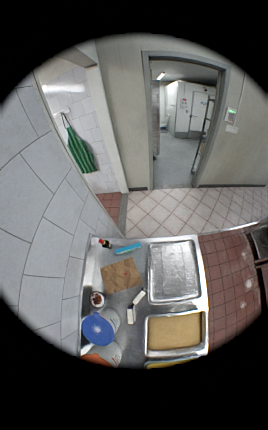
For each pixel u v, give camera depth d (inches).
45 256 9.57
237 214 57.44
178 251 20.97
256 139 35.14
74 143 46.74
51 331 4.54
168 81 118.50
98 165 61.88
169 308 13.63
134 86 27.55
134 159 59.03
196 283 15.47
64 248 13.62
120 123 41.49
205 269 41.86
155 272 18.82
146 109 35.87
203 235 53.86
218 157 52.93
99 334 7.75
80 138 45.91
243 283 30.09
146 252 21.88
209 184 73.57
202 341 6.55
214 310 26.73
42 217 10.32
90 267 18.88
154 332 10.07
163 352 6.52
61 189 14.40
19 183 7.01
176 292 15.14
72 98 28.27
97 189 80.93
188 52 12.55
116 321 11.03
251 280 28.99
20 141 6.23
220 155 51.48
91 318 9.58
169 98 124.68
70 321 8.56
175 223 61.55
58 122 36.06
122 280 18.32
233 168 57.84
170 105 130.00
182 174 89.52
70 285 12.44
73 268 14.55
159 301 14.74
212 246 48.68
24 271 5.88
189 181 83.05
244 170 57.29
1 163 4.51
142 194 79.21
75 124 39.09
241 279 31.98
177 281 16.94
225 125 35.76
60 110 31.35
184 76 81.24
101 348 6.54
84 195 21.56
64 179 15.10
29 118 6.38
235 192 69.84
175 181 84.54
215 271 39.75
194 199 70.94
